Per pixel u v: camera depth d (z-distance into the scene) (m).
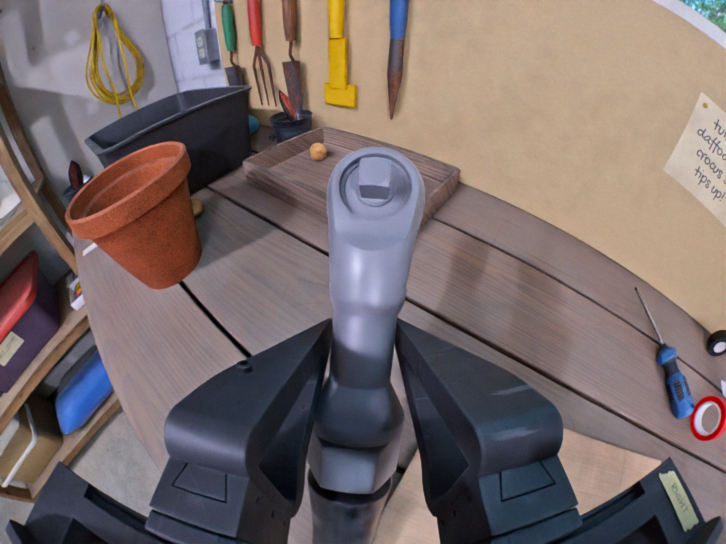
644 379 0.184
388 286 0.088
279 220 0.350
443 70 0.316
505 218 0.369
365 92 0.416
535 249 0.325
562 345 0.227
